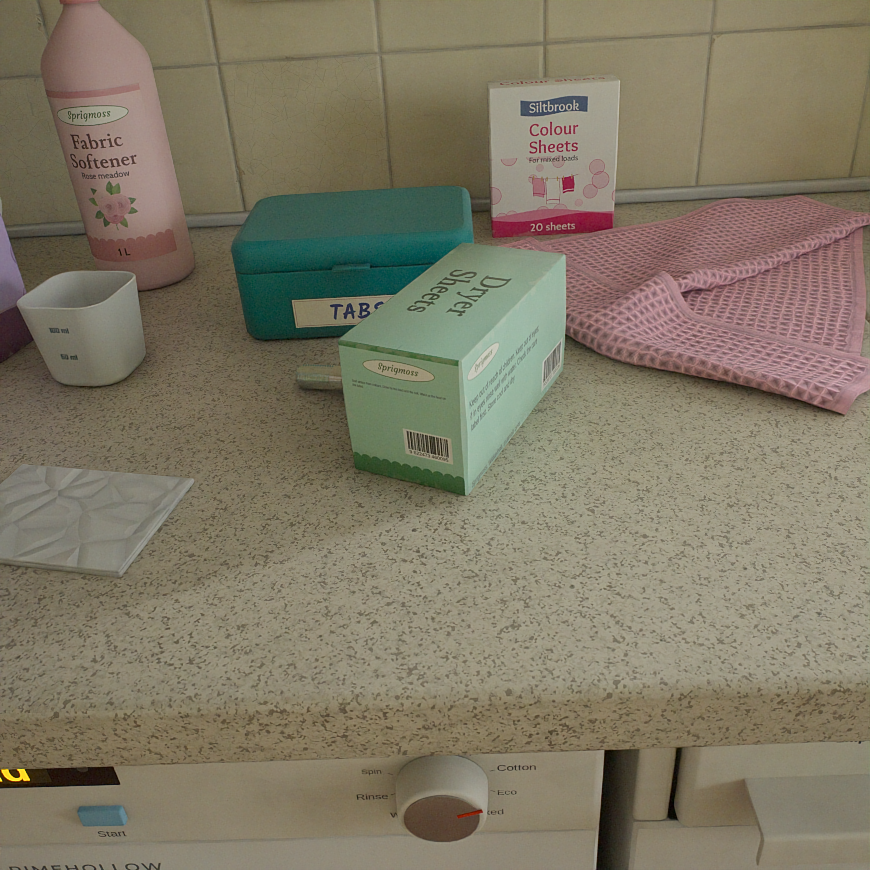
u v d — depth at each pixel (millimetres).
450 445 433
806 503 426
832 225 719
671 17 759
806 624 357
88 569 410
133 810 459
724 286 652
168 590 399
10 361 620
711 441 478
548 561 401
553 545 410
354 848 484
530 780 444
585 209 766
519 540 415
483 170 832
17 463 501
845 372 525
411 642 362
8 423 542
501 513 434
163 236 703
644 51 774
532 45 772
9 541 430
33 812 461
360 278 592
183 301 697
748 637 353
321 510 445
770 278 660
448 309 456
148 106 661
